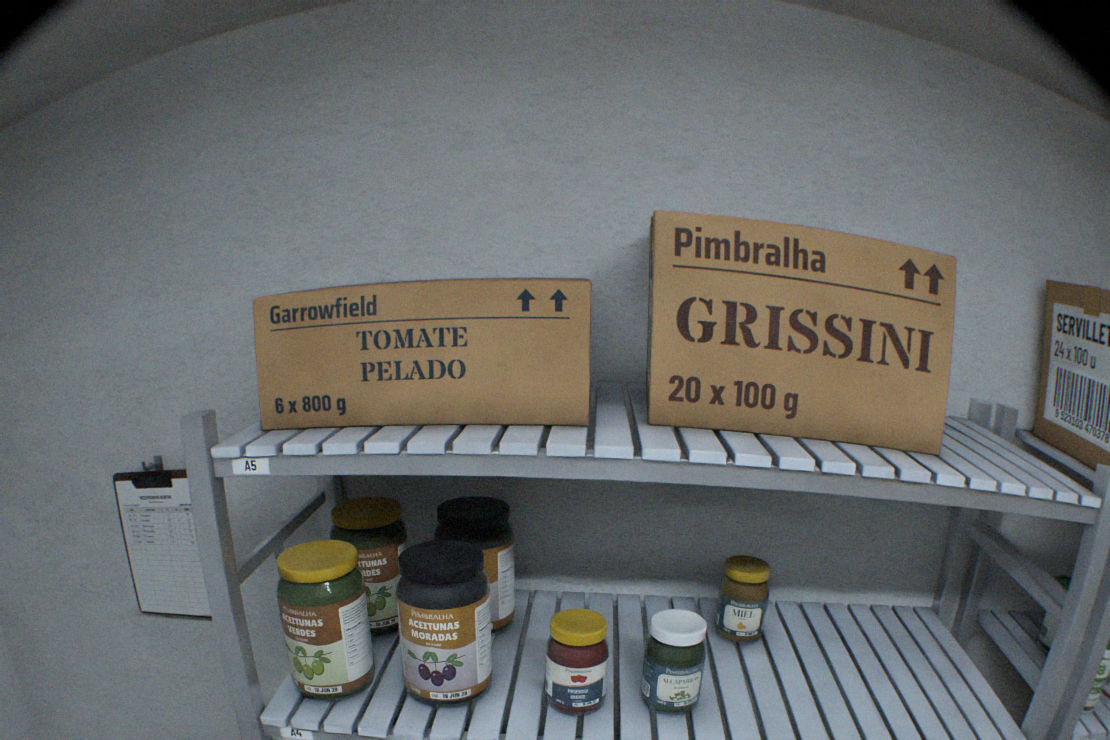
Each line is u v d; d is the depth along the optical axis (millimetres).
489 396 783
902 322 700
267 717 918
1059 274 906
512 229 1018
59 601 1421
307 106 928
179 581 1321
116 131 933
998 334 986
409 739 906
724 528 1208
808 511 1178
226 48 864
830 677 1012
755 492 1174
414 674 936
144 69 871
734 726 911
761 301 723
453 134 949
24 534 1349
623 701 969
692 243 707
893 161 882
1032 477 717
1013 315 964
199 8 701
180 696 1496
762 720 922
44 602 1429
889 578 1216
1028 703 1307
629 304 1057
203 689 1477
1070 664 769
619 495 1201
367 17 844
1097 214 824
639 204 981
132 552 1303
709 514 1200
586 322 741
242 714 918
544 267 1042
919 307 688
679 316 747
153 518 1264
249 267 1067
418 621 892
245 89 909
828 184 923
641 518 1215
